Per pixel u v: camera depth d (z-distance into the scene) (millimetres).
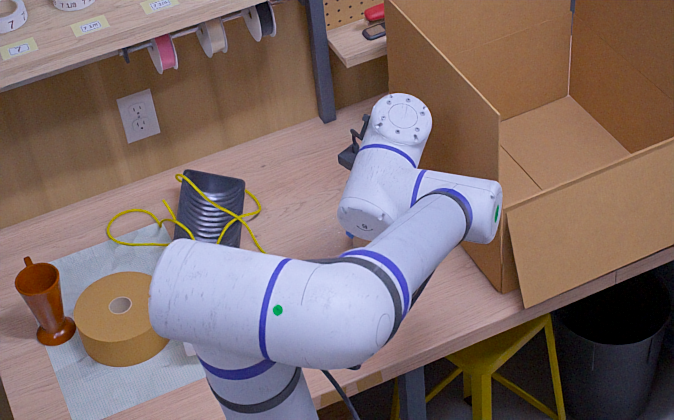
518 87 2545
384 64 2646
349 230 1948
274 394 1517
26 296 2140
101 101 2393
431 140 2267
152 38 2140
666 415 3091
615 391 2953
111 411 2117
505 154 2504
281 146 2594
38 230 2468
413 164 1960
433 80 2151
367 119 2026
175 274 1390
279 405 1541
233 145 2606
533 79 2550
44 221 2486
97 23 2065
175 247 1417
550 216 2128
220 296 1369
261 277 1369
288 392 1534
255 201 2476
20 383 2181
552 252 2154
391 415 2859
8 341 2256
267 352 1374
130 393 2142
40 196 2472
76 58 2015
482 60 2451
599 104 2516
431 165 2316
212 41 2173
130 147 2492
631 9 2274
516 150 2510
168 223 2451
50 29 2069
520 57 2493
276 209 2454
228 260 1392
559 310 3035
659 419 3084
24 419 2121
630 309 3086
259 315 1355
